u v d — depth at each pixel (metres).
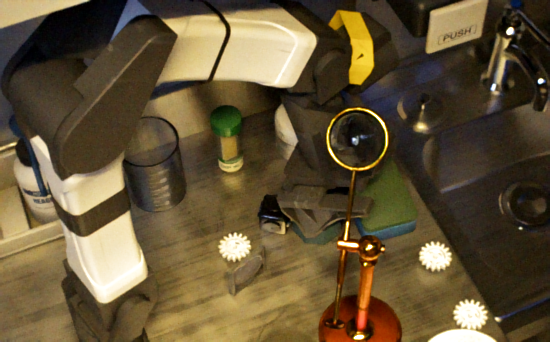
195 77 0.712
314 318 0.977
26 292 1.006
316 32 0.784
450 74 1.240
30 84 0.648
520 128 1.244
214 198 1.074
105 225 0.759
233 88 1.092
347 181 0.908
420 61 1.193
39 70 0.650
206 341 0.964
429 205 1.114
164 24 0.635
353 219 1.050
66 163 0.640
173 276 1.013
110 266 0.803
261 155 1.109
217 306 0.989
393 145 0.960
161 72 0.666
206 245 1.036
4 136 1.022
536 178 1.282
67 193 0.702
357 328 0.942
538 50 1.263
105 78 0.621
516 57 1.135
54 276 1.017
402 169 1.090
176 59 0.675
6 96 0.674
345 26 0.863
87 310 0.903
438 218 1.103
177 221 1.056
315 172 0.930
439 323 0.968
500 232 1.231
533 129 1.258
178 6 0.686
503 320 1.020
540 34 1.075
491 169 1.287
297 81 0.796
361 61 0.858
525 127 1.247
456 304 0.980
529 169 1.292
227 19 0.713
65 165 0.641
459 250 1.075
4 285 1.012
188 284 1.006
